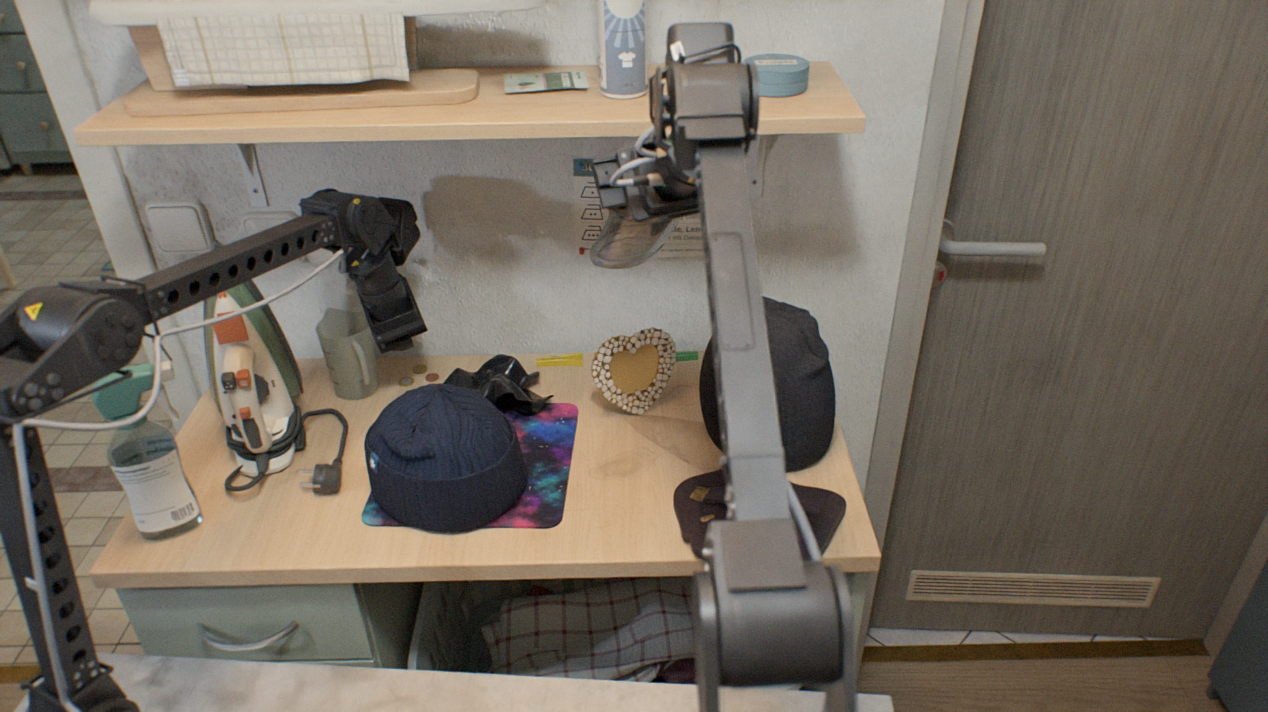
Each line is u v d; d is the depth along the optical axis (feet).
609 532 3.634
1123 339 5.325
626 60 3.462
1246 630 5.795
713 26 2.508
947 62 3.940
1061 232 4.973
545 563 3.506
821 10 3.845
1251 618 5.746
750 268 2.030
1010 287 5.174
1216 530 6.101
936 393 5.603
